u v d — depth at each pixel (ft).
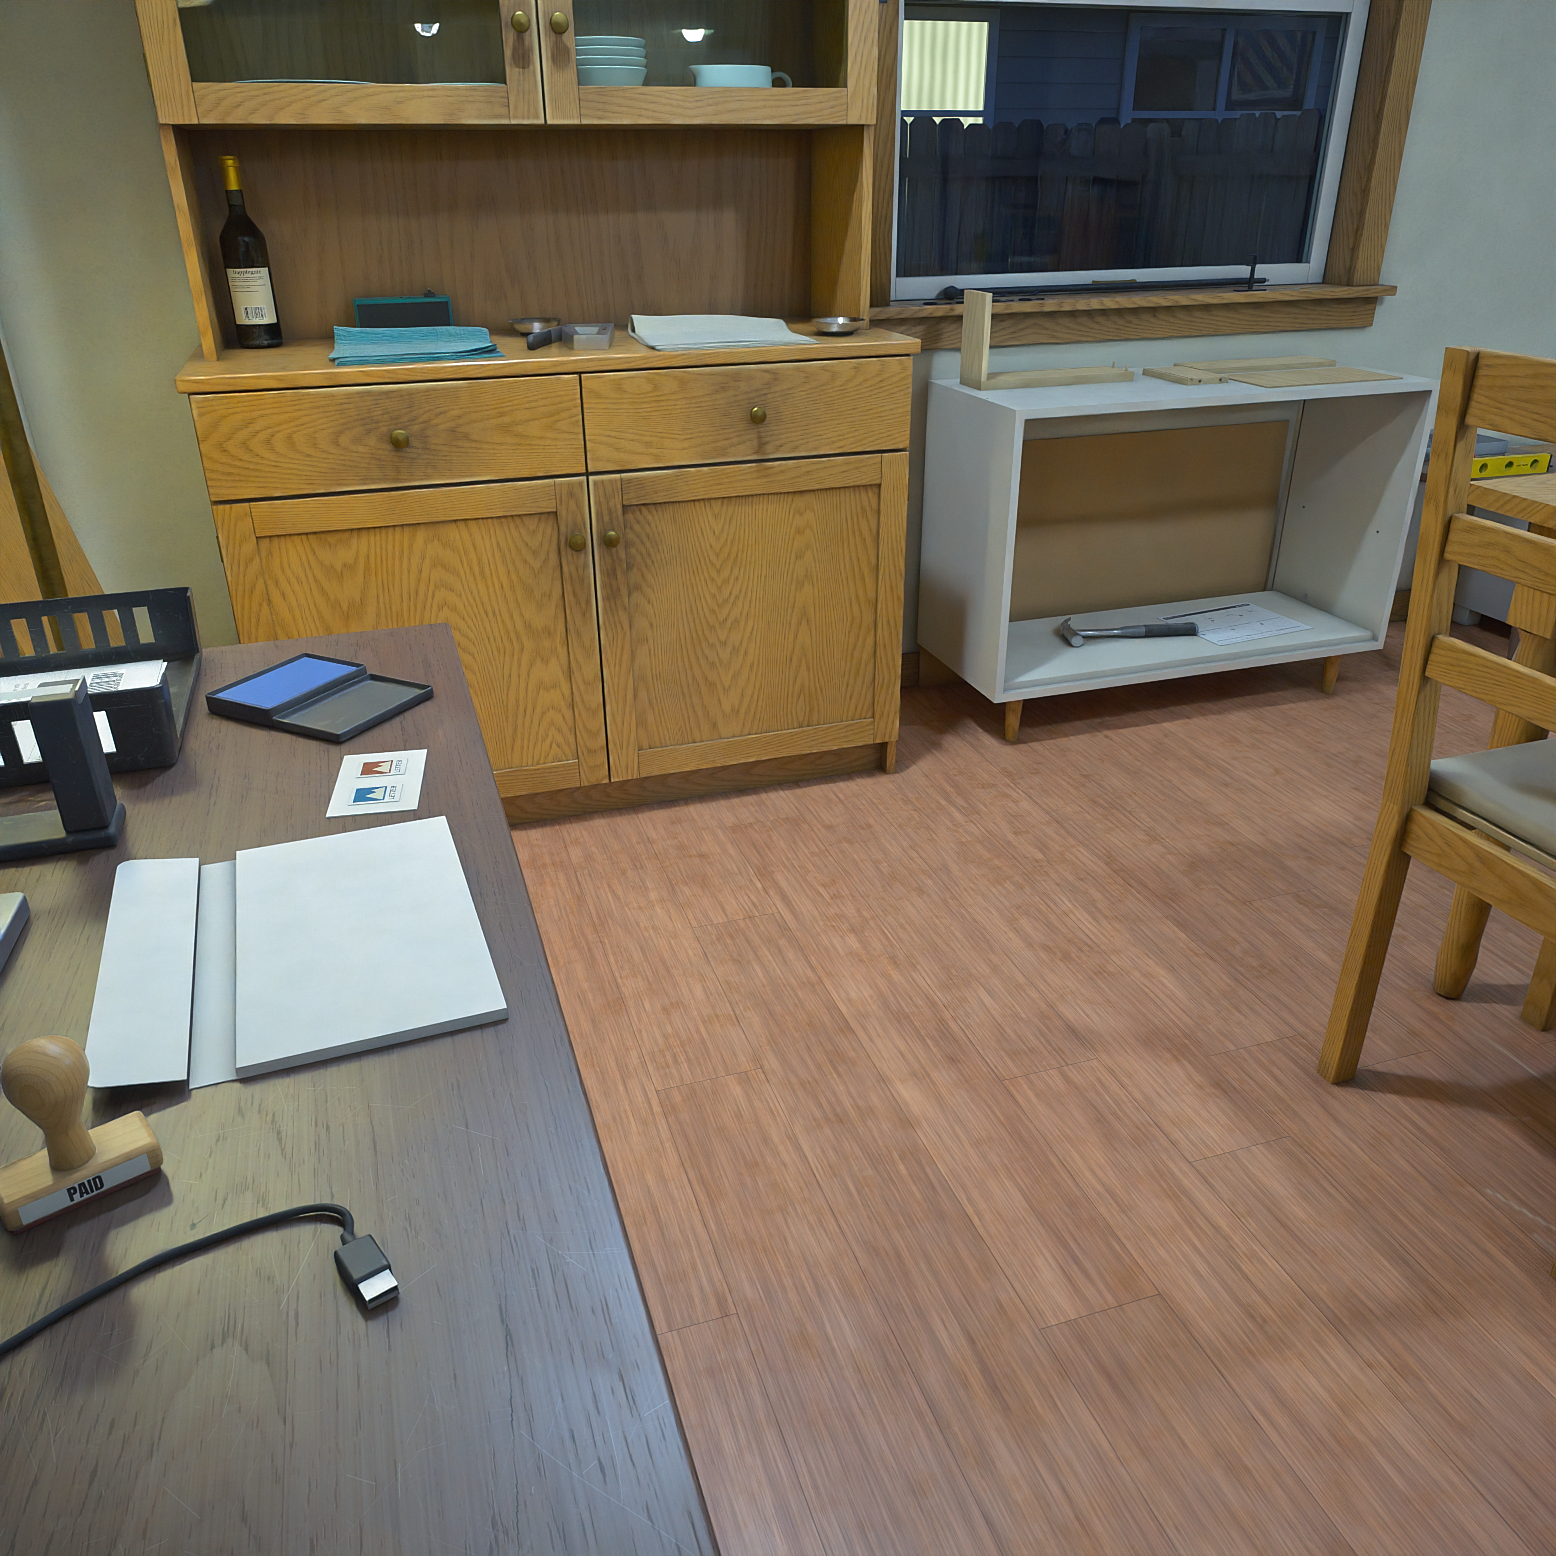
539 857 7.542
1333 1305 4.529
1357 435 9.385
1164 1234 4.837
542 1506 1.340
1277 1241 4.801
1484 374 4.183
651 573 7.359
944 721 9.340
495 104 6.522
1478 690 4.508
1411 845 5.042
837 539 7.637
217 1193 1.757
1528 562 4.185
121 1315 1.570
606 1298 1.587
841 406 7.274
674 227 7.952
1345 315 9.783
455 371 6.543
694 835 7.774
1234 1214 4.926
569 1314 1.565
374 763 3.021
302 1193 1.755
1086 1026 6.012
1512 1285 4.602
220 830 2.730
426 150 7.349
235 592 6.662
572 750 7.675
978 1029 5.998
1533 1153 5.214
